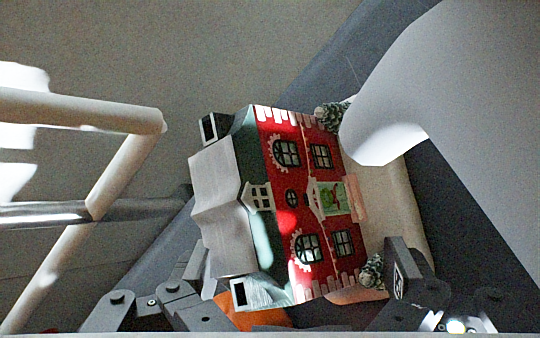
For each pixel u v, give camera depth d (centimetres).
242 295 18.8
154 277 37.8
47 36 37.8
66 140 48.8
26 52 38.0
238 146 18.8
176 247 36.0
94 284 82.4
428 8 23.1
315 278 19.9
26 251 62.7
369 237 23.6
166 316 15.4
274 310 25.9
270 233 18.7
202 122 20.1
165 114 53.2
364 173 23.9
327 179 23.0
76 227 41.8
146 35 42.6
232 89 55.5
